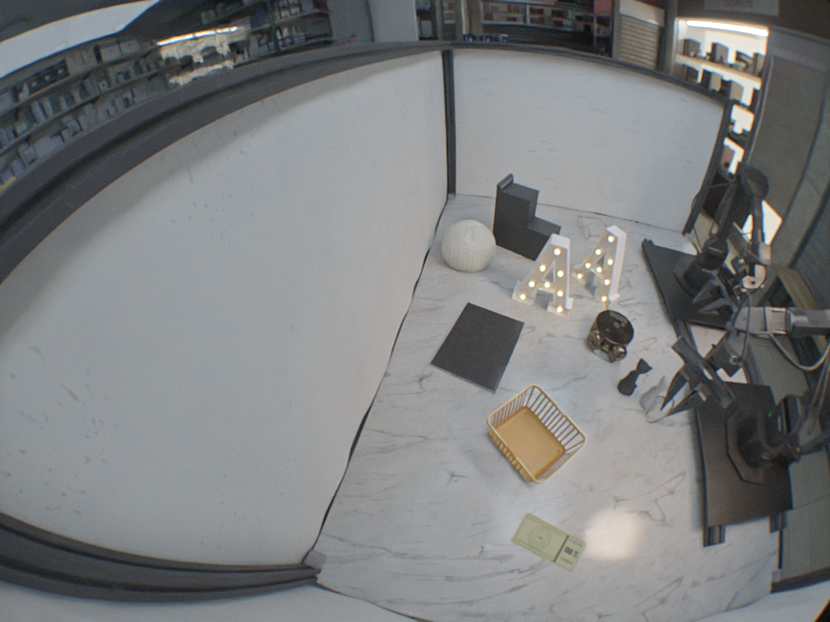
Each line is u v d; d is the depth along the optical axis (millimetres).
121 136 109
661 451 470
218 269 235
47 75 1300
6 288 80
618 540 377
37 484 86
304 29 2613
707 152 702
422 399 680
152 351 178
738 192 479
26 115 1382
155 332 179
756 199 398
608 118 838
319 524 498
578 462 514
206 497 232
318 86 302
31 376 95
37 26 725
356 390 595
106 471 137
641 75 662
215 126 198
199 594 166
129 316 158
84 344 130
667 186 889
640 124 789
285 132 273
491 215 1169
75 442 118
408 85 604
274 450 339
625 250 941
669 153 798
